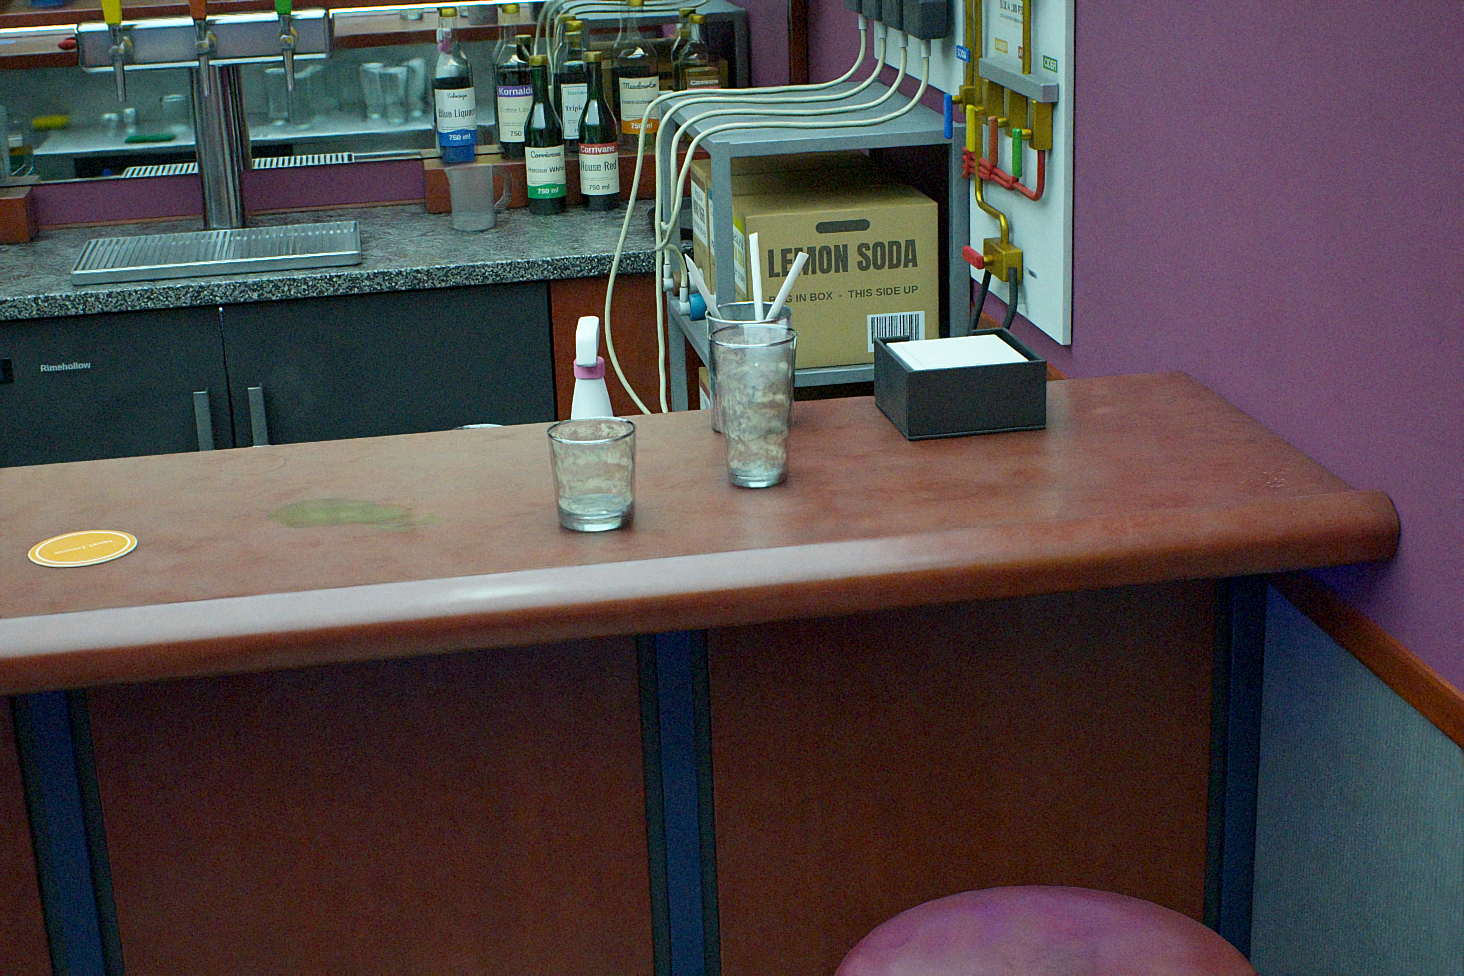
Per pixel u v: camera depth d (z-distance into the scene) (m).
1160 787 2.378
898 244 3.339
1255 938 2.440
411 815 2.237
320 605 1.861
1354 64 2.010
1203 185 2.402
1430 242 1.896
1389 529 1.996
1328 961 2.245
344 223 4.105
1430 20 1.859
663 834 2.303
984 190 3.198
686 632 2.222
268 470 2.262
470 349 3.893
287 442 3.887
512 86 4.255
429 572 1.951
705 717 2.271
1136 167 2.606
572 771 2.253
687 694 2.242
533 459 2.265
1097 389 2.438
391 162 4.366
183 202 4.320
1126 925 1.825
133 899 2.212
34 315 3.725
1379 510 2.002
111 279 3.778
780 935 2.352
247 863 2.222
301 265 3.828
